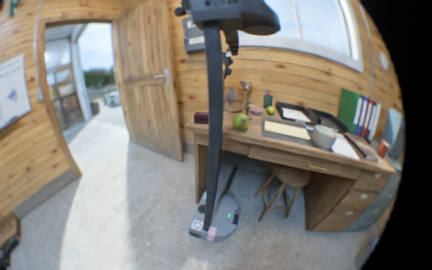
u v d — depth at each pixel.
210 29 0.217
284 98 0.803
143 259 0.569
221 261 0.527
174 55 1.185
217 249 0.615
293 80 0.693
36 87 0.696
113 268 0.463
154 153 1.787
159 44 1.007
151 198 1.089
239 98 1.040
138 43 1.133
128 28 1.104
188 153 1.717
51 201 0.885
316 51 0.441
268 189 0.990
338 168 0.263
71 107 3.564
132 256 0.580
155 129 1.573
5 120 0.401
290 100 0.776
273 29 0.188
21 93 0.538
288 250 0.424
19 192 0.532
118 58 1.421
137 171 1.455
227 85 1.050
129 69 1.395
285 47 0.599
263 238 0.595
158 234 0.762
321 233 0.371
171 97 1.201
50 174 0.971
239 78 0.968
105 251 0.576
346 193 0.229
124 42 1.242
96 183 1.260
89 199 1.032
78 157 1.802
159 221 0.868
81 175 1.356
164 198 1.083
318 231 0.370
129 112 1.781
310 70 0.560
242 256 0.523
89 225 0.758
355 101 0.248
